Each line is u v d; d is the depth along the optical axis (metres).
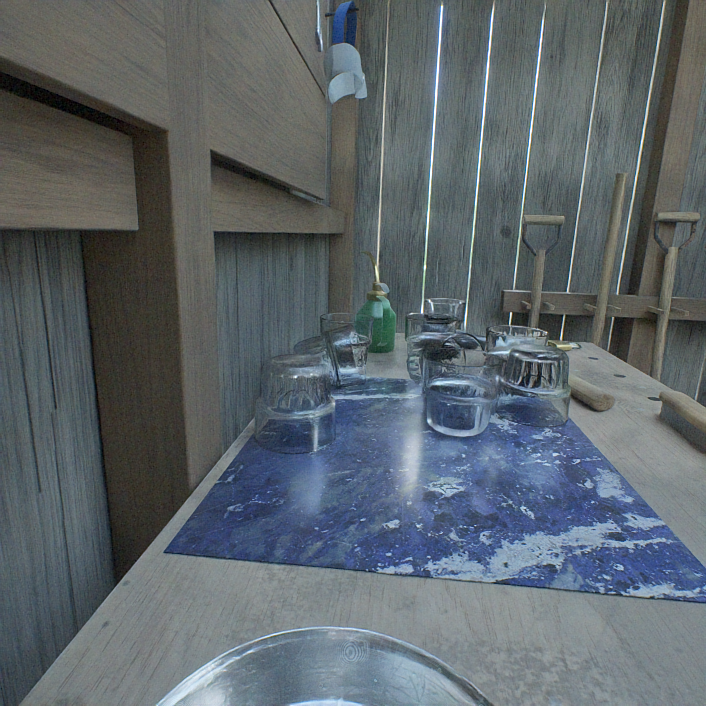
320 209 1.189
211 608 0.293
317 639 0.225
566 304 1.634
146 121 0.332
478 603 0.304
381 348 0.926
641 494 0.441
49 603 0.377
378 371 0.807
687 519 0.404
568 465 0.490
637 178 1.617
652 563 0.345
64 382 0.381
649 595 0.313
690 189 1.609
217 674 0.207
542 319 1.757
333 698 0.225
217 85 0.445
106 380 0.415
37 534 0.360
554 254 1.699
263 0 0.565
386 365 0.846
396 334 1.109
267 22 0.585
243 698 0.213
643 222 1.620
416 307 1.791
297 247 1.189
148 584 0.311
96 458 0.427
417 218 1.715
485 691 0.245
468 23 1.557
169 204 0.374
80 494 0.408
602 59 1.545
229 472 0.454
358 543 0.356
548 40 1.547
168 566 0.328
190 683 0.200
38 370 0.352
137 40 0.313
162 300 0.393
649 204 1.586
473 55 1.577
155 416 0.418
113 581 0.465
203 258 0.433
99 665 0.253
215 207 0.532
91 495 0.423
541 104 1.592
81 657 0.257
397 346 0.991
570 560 0.345
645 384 0.782
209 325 0.455
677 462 0.508
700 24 1.430
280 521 0.380
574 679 0.253
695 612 0.302
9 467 0.331
